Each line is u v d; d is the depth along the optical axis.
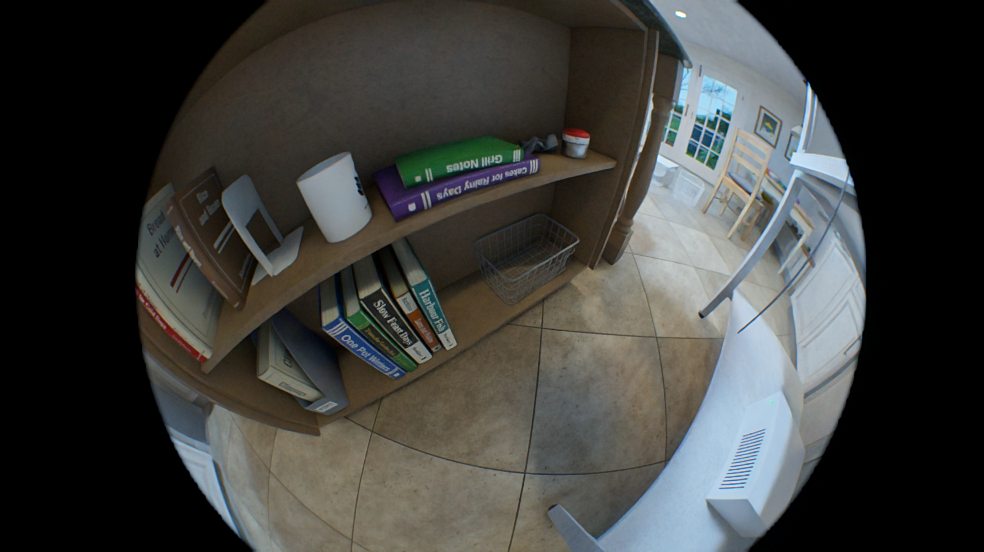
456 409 0.522
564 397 0.541
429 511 0.314
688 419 0.426
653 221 1.138
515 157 0.282
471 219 0.541
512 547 0.244
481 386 0.568
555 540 0.251
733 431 0.204
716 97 1.153
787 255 0.841
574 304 0.747
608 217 0.558
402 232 0.243
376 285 0.290
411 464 0.405
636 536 0.125
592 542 0.128
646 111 0.298
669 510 0.144
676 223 1.158
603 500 0.321
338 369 0.451
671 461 0.223
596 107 0.377
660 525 0.125
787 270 0.786
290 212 0.241
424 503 0.330
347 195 0.197
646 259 0.904
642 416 0.473
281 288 0.173
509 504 0.343
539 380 0.578
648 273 0.845
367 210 0.241
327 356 0.428
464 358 0.624
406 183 0.231
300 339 0.336
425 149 0.294
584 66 0.316
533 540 0.258
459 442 0.461
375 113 0.241
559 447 0.447
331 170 0.163
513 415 0.514
